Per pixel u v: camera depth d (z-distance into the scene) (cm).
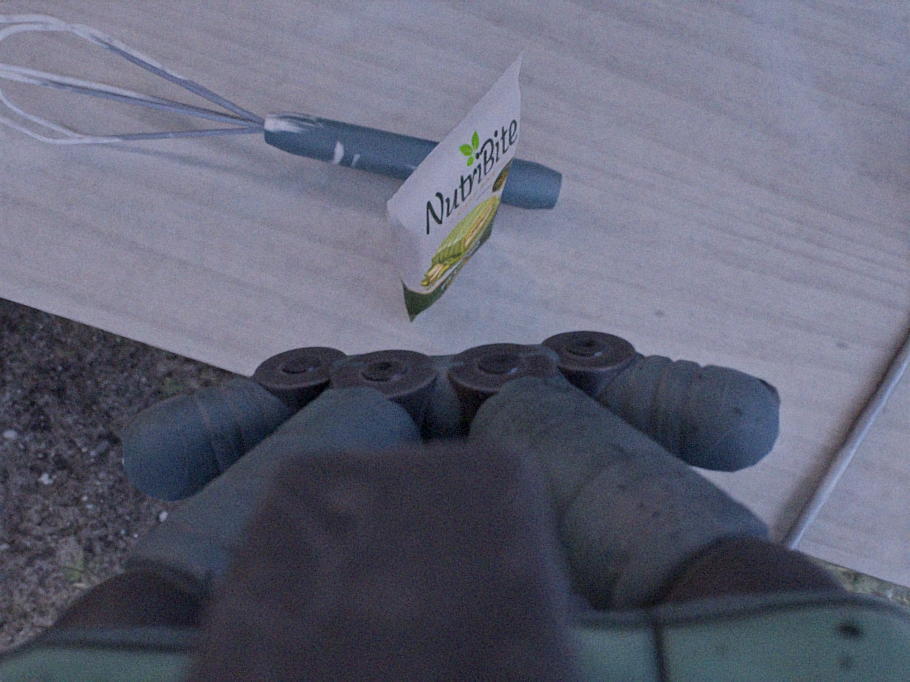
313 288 39.5
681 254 40.7
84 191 40.2
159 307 39.0
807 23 43.9
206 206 40.3
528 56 42.8
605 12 43.6
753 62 43.3
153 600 5.6
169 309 39.0
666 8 43.8
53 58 41.7
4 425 111.3
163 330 38.8
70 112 41.1
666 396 9.0
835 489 38.4
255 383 9.9
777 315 40.2
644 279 40.3
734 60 43.3
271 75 42.0
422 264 27.6
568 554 6.8
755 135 42.3
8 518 108.6
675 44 43.3
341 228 40.3
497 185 28.0
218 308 39.1
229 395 9.6
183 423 9.1
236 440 9.3
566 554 6.9
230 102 38.3
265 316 39.1
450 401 9.3
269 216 40.3
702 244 40.8
